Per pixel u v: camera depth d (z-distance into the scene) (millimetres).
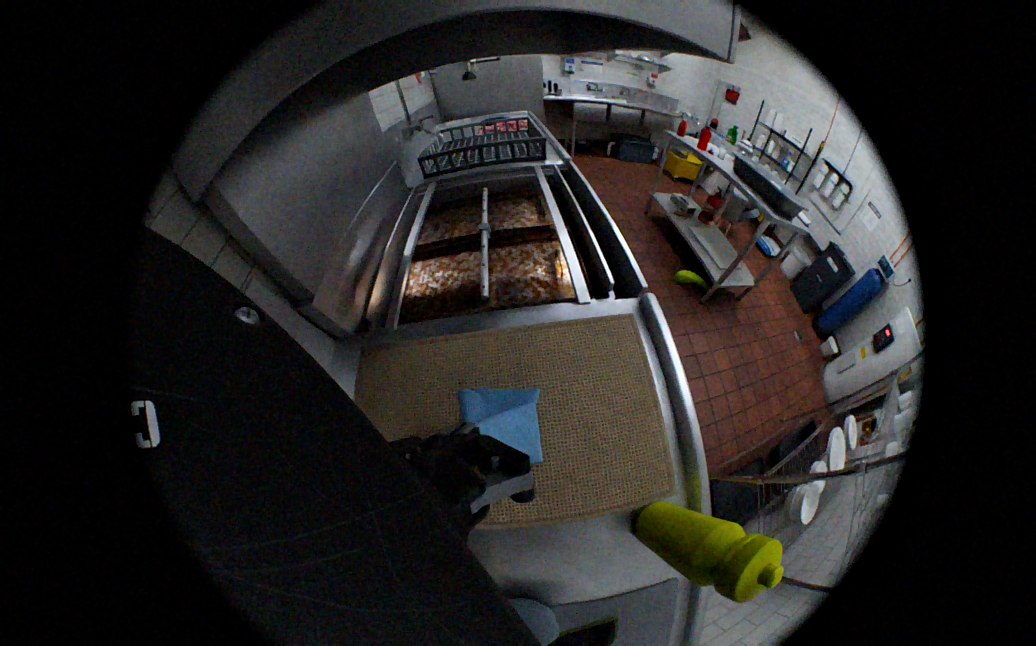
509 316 423
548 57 1466
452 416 346
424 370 383
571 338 394
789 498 308
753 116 1056
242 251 181
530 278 577
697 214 1543
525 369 374
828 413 830
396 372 384
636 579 206
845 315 756
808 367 1068
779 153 1037
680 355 1255
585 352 381
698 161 2011
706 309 1389
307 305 315
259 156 123
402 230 645
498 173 730
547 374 368
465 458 144
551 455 312
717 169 851
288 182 208
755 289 1456
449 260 628
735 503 643
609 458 303
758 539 73
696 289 1471
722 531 113
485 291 501
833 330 960
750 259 1628
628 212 1907
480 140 909
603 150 2734
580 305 425
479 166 743
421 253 637
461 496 77
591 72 1638
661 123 1872
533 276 579
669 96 1748
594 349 382
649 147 2273
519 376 370
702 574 93
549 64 1566
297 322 315
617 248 496
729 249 1342
